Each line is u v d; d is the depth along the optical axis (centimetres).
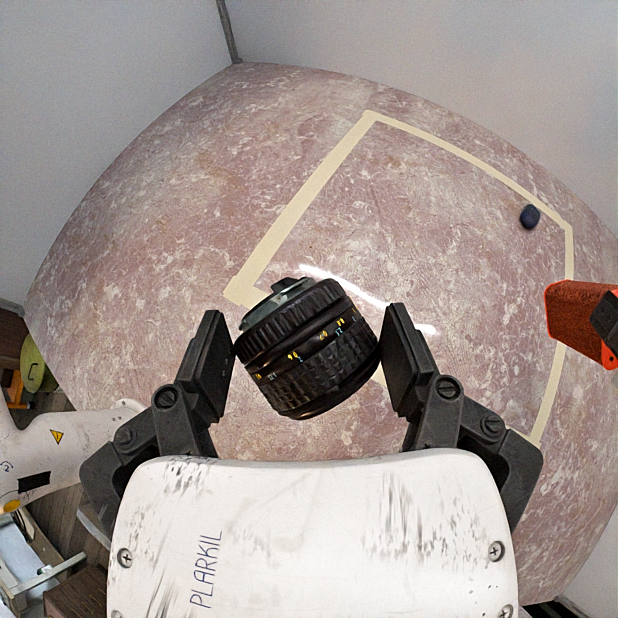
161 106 55.2
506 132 45.4
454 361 34.4
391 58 45.2
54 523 84.0
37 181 34.0
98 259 43.4
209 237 42.3
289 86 55.6
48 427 15.9
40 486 11.1
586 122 24.3
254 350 10.3
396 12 31.0
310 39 48.6
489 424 6.3
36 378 71.2
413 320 36.5
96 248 44.3
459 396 6.9
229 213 43.4
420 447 5.8
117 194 48.3
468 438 6.8
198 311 38.8
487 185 43.1
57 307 41.2
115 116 44.3
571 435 27.7
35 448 12.4
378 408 33.5
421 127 48.5
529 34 17.4
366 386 34.4
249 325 11.4
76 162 42.1
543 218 40.5
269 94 54.8
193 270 40.8
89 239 45.3
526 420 30.4
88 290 41.5
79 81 28.1
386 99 52.2
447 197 42.3
